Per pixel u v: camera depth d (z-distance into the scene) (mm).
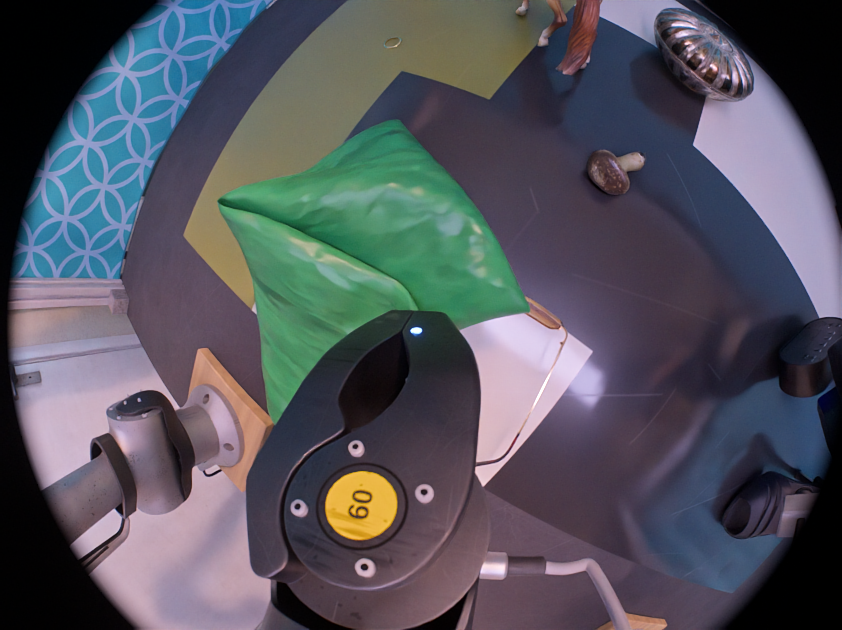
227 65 262
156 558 237
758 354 155
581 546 205
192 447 201
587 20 98
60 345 328
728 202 153
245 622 250
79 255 235
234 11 207
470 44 192
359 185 154
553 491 208
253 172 249
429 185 159
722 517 164
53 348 300
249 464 258
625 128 173
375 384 115
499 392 213
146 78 175
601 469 198
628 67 161
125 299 327
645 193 176
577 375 200
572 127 184
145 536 255
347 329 190
